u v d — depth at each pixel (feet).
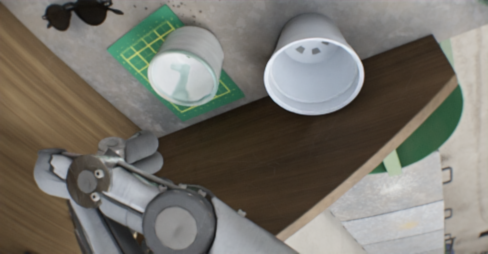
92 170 0.291
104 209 0.288
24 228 1.016
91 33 1.275
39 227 1.077
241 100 1.485
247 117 1.413
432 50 0.974
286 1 1.051
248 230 0.278
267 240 0.276
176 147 1.627
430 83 0.900
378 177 3.050
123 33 1.258
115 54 1.344
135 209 0.282
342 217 3.934
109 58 1.383
